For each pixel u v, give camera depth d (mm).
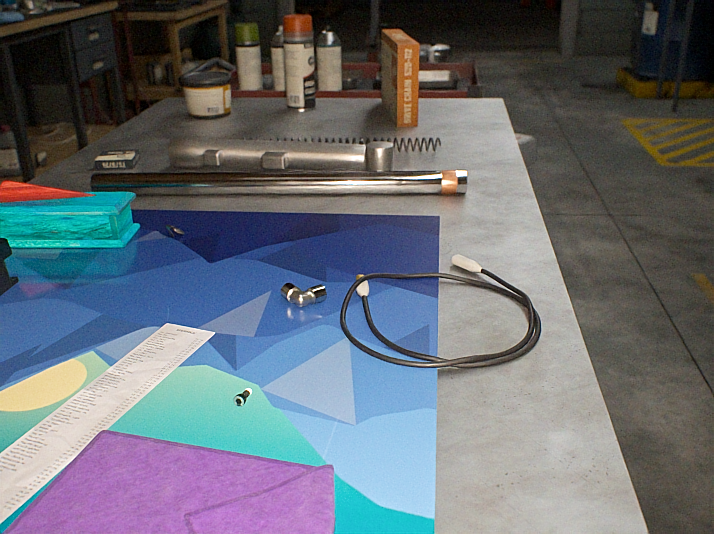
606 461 550
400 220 1000
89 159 1312
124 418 602
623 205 3545
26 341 720
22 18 3067
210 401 622
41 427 592
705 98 5669
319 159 1185
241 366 671
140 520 494
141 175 1108
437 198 1091
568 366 669
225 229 981
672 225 3300
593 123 5018
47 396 633
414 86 1454
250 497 509
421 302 780
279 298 794
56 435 583
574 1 7349
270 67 2329
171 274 855
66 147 3816
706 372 2217
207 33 6869
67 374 664
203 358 685
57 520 495
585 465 546
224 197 1111
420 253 897
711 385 2154
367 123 1519
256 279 839
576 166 4131
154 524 490
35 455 561
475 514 503
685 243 3112
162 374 660
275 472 535
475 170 1213
